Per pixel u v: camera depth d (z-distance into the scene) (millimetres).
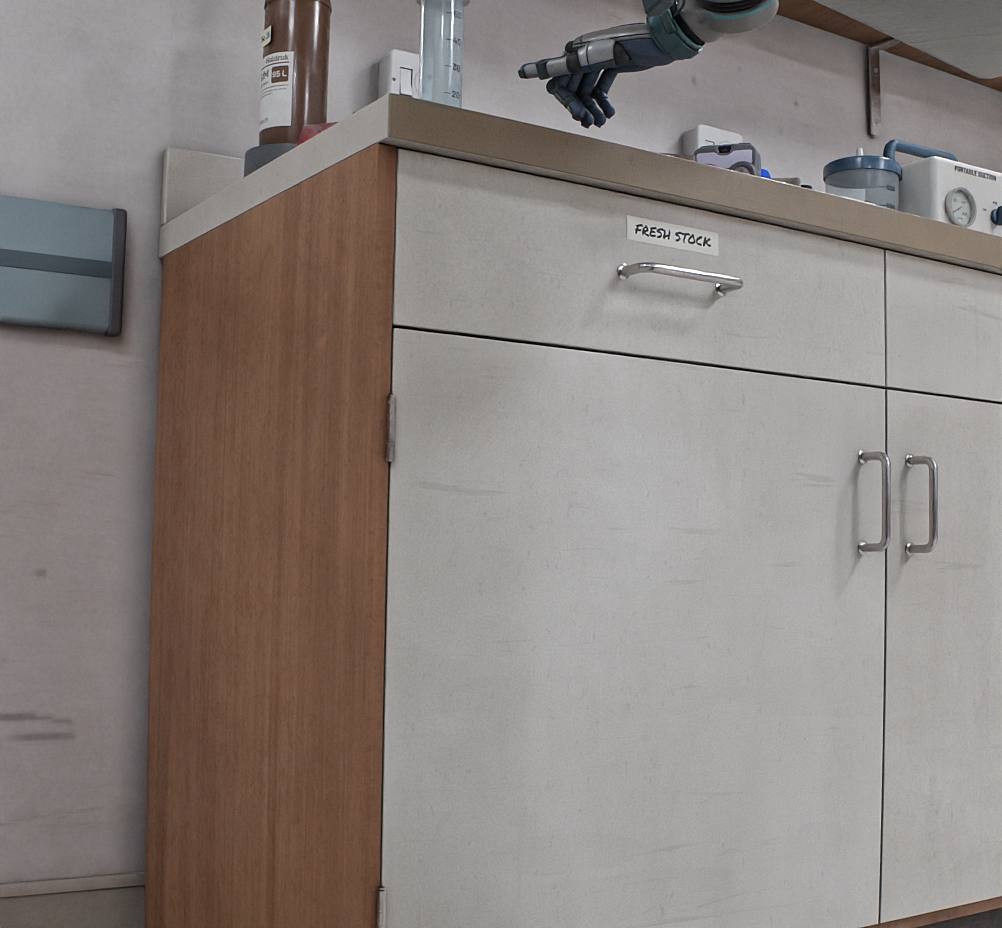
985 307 1627
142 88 1677
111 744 1620
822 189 2320
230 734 1398
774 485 1420
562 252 1286
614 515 1305
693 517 1358
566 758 1263
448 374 1213
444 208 1218
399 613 1176
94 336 1633
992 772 1598
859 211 1483
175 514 1569
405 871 1167
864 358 1505
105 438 1635
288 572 1294
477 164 1240
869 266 1517
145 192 1674
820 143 2324
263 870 1313
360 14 1849
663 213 1356
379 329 1178
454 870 1193
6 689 1556
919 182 1977
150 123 1681
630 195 1335
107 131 1651
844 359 1487
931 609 1548
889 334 1529
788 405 1437
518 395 1252
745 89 2233
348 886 1160
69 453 1610
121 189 1658
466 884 1199
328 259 1255
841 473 1476
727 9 1256
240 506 1403
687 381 1362
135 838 1630
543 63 1357
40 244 1579
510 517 1241
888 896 1492
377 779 1157
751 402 1408
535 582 1253
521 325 1257
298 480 1285
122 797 1624
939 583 1557
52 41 1617
